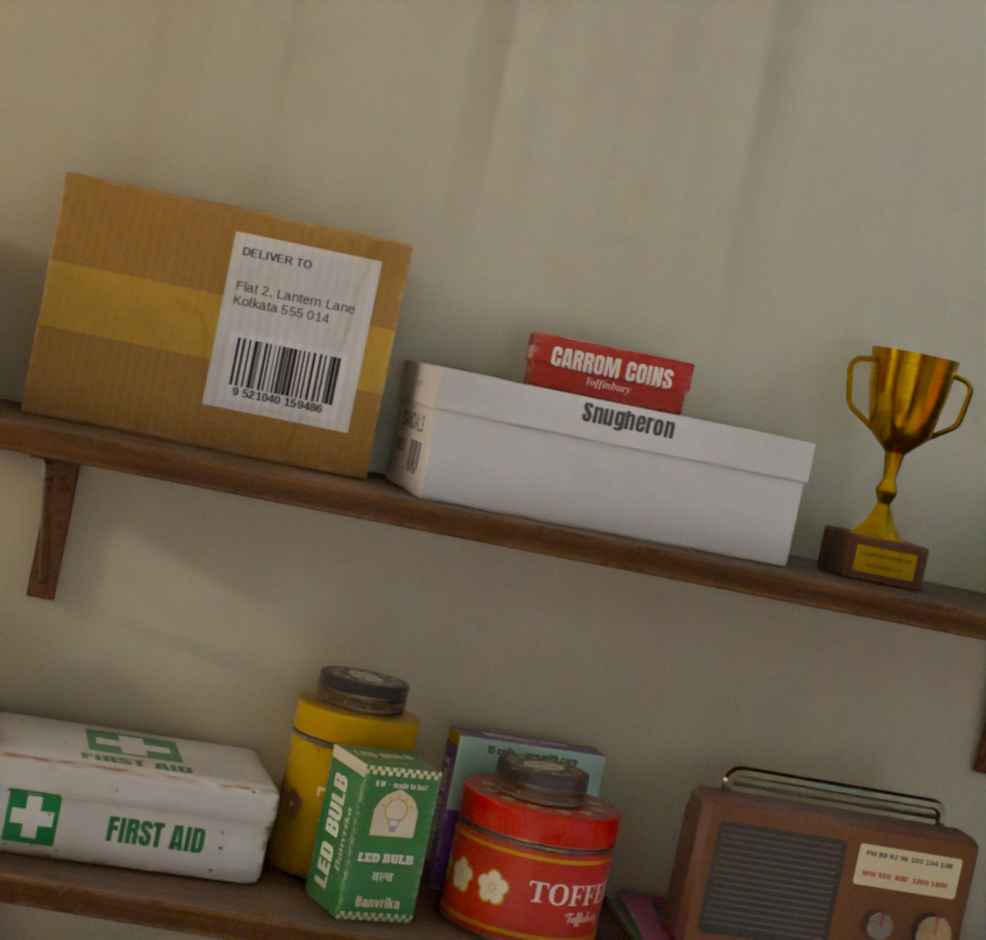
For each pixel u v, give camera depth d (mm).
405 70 1641
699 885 1561
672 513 1509
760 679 1716
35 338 1511
